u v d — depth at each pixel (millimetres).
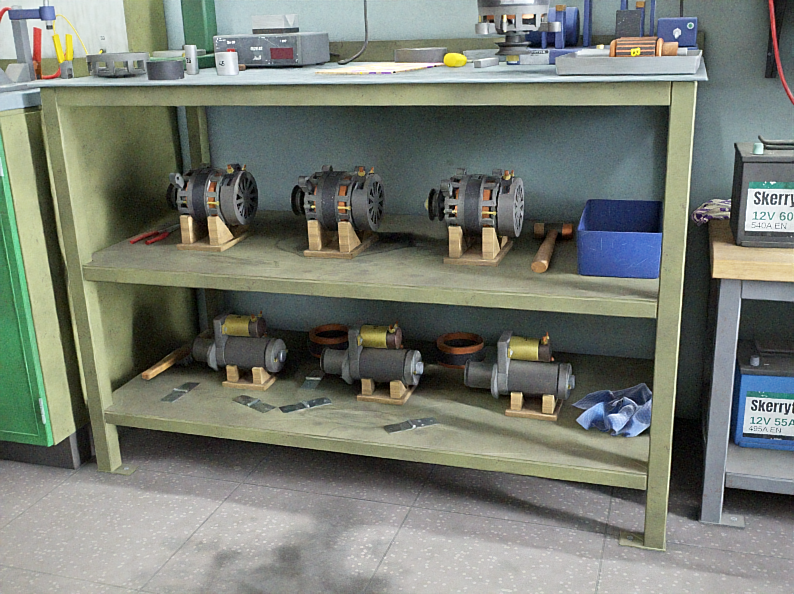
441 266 1783
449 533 1756
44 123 1881
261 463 2057
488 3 1568
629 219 1918
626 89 1443
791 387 1753
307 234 2082
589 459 1698
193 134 2317
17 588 1629
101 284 2103
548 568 1636
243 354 2070
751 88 1938
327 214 1867
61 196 1843
